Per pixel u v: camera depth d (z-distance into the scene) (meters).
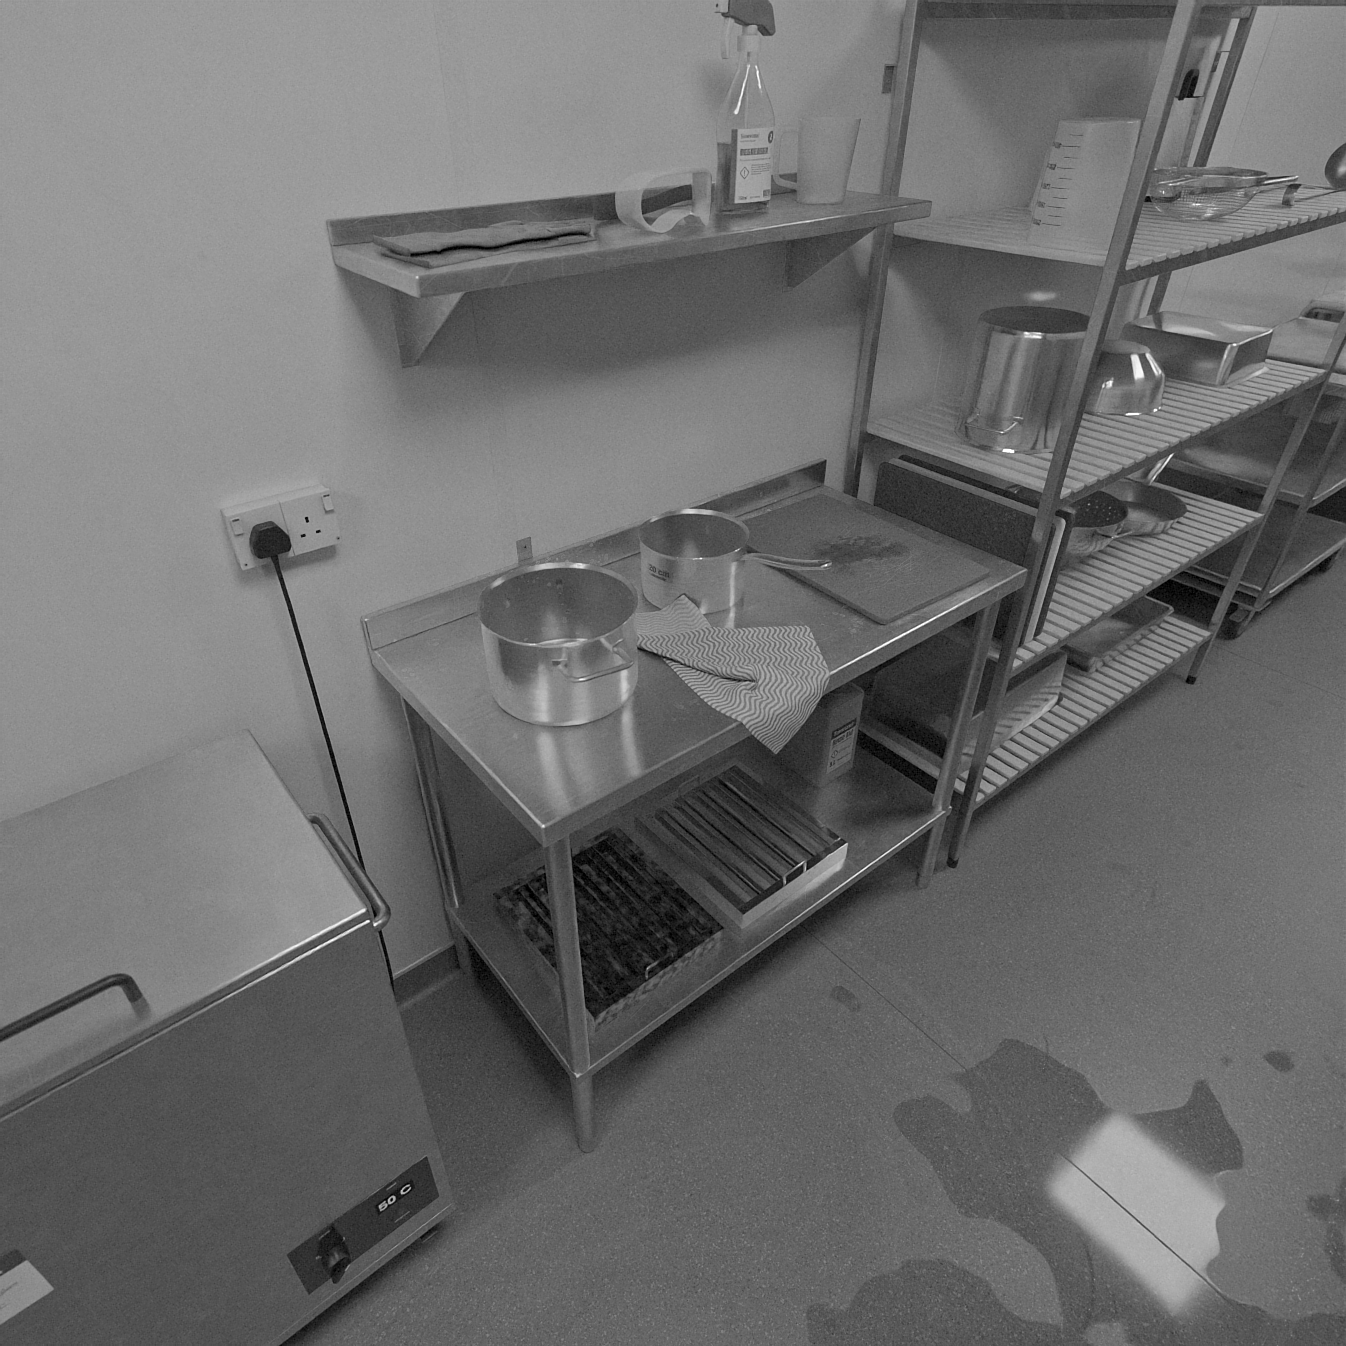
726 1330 1.445
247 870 1.092
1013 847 2.308
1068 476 1.751
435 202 1.225
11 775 1.216
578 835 1.975
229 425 1.187
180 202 1.047
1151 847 2.309
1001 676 1.901
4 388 1.023
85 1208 0.979
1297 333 3.142
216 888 1.069
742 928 1.760
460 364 1.353
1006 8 1.671
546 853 1.208
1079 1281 1.504
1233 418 2.052
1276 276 3.131
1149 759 2.595
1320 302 3.263
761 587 1.628
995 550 1.898
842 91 1.581
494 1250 1.540
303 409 1.237
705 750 1.274
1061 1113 1.734
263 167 1.083
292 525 1.266
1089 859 2.274
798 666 1.414
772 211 1.408
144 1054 0.934
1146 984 1.972
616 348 1.519
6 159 0.941
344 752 1.541
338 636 1.431
